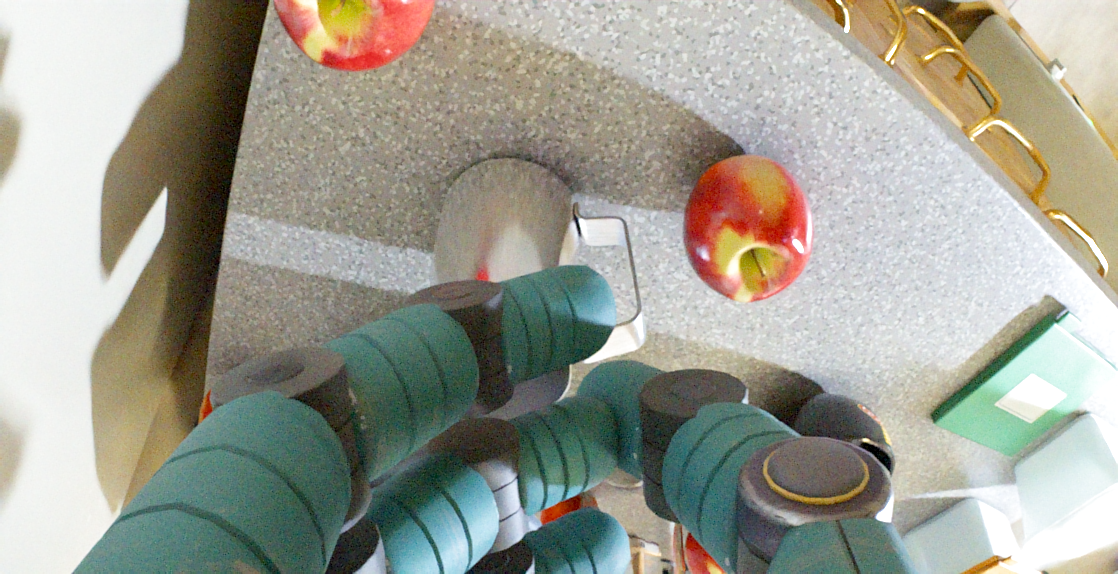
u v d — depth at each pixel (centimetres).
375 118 36.4
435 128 36.9
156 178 38.0
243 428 9.9
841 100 34.8
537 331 16.9
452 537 15.3
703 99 35.3
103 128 26.8
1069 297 44.8
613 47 33.3
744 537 13.8
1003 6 110.1
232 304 47.4
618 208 40.8
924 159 37.1
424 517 15.0
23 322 23.8
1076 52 119.8
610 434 19.1
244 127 36.6
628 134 37.0
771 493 13.2
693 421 17.1
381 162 38.6
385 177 39.3
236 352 51.4
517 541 17.9
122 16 24.3
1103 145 82.8
